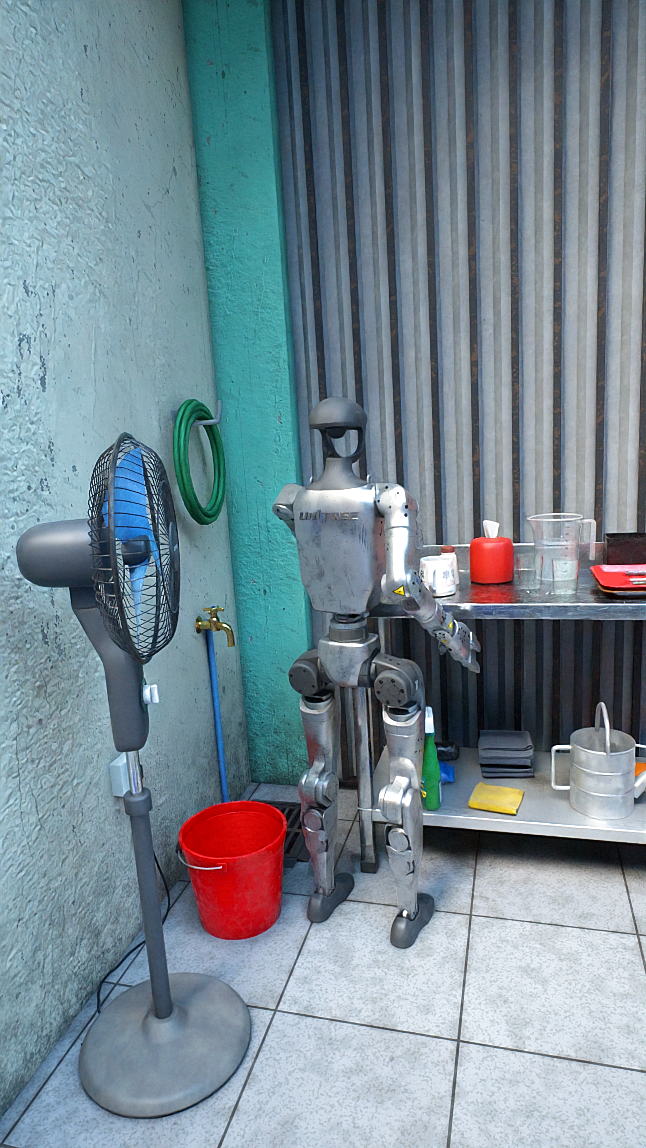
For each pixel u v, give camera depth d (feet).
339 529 5.178
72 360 5.249
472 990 5.256
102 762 5.592
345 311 7.341
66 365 5.179
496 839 7.148
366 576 5.194
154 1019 4.862
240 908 5.851
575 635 7.493
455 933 5.859
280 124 7.213
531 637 7.630
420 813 5.738
